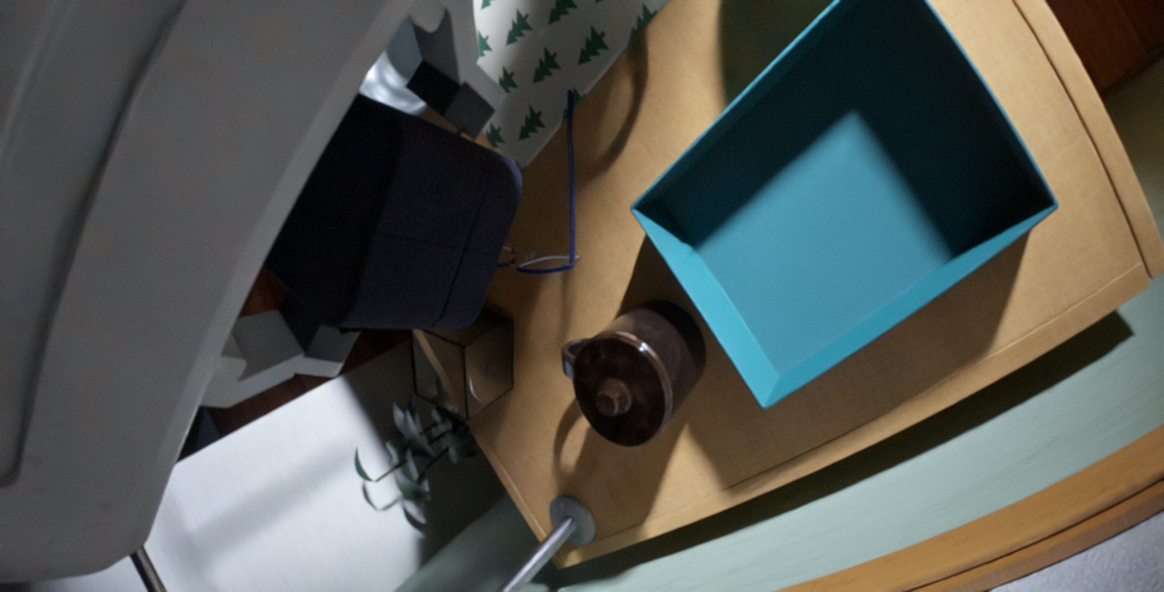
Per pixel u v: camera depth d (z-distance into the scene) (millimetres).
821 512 451
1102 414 268
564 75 463
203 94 74
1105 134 258
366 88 558
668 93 419
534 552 559
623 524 579
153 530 1133
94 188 68
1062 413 304
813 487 502
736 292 434
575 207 497
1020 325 322
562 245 517
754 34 370
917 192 338
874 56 328
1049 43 263
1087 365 318
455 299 152
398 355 1890
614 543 594
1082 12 772
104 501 93
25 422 73
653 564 597
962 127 309
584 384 436
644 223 411
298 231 130
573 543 622
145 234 78
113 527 98
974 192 316
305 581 1355
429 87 132
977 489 319
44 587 875
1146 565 166
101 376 82
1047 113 277
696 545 569
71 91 58
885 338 381
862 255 372
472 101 133
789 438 447
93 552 94
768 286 418
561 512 617
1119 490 195
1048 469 276
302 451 1515
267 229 98
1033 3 262
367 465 1639
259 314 138
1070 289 296
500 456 655
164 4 63
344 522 1509
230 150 83
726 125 382
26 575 77
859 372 399
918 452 416
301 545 1393
